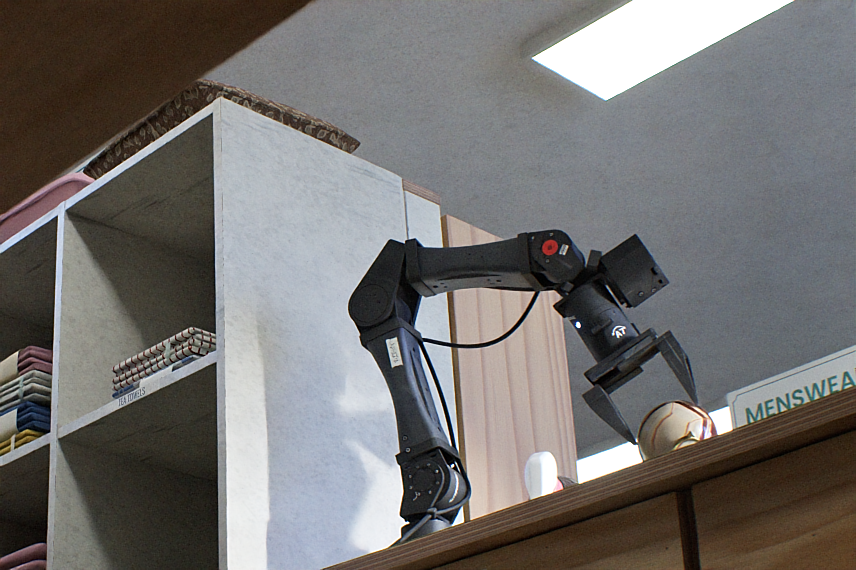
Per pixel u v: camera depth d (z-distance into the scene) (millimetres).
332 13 3378
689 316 4749
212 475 2564
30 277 2810
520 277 2020
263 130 2347
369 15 3383
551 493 1609
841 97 3627
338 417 2234
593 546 1576
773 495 1419
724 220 4193
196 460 2501
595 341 1922
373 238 2421
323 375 2244
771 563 1401
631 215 4175
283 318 2233
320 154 2411
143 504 2480
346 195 2416
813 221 4190
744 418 4171
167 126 2450
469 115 3740
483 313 2534
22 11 419
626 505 1566
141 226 2638
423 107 3711
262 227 2271
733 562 1435
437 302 2465
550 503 1604
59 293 2528
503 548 1672
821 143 3820
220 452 2086
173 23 423
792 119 3723
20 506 2714
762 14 3280
